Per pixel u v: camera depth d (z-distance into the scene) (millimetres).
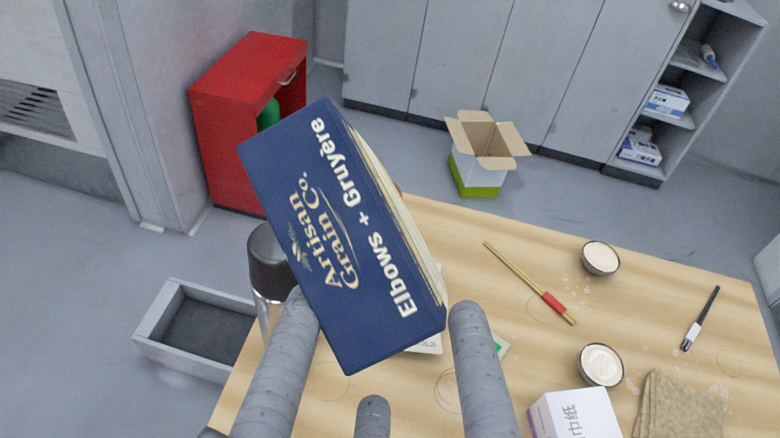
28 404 1166
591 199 2169
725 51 1844
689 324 805
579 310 796
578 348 742
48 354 1284
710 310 835
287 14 2095
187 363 1248
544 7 1771
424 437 612
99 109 1297
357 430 193
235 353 1313
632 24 1728
